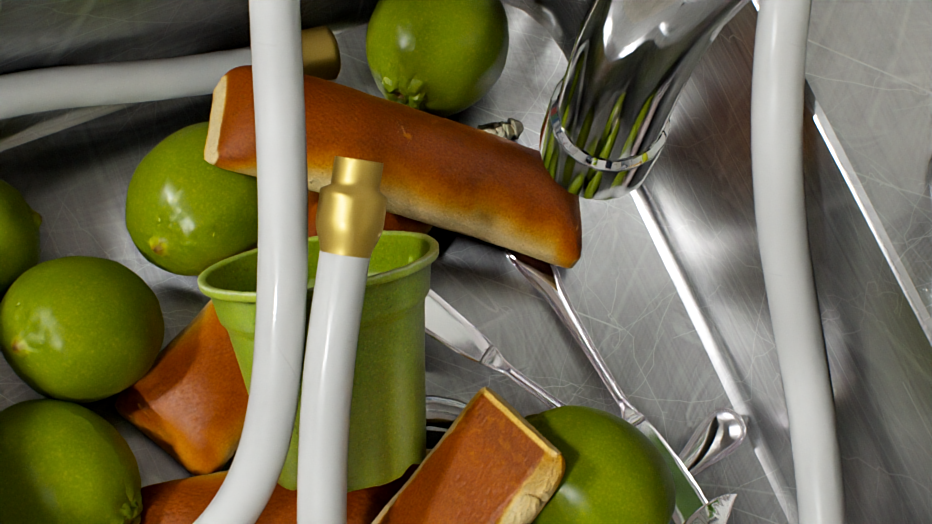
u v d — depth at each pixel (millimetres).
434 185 725
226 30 768
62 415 681
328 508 634
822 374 654
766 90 609
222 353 719
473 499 667
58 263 697
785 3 607
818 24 627
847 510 702
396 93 752
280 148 622
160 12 733
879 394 643
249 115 703
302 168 626
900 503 657
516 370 739
